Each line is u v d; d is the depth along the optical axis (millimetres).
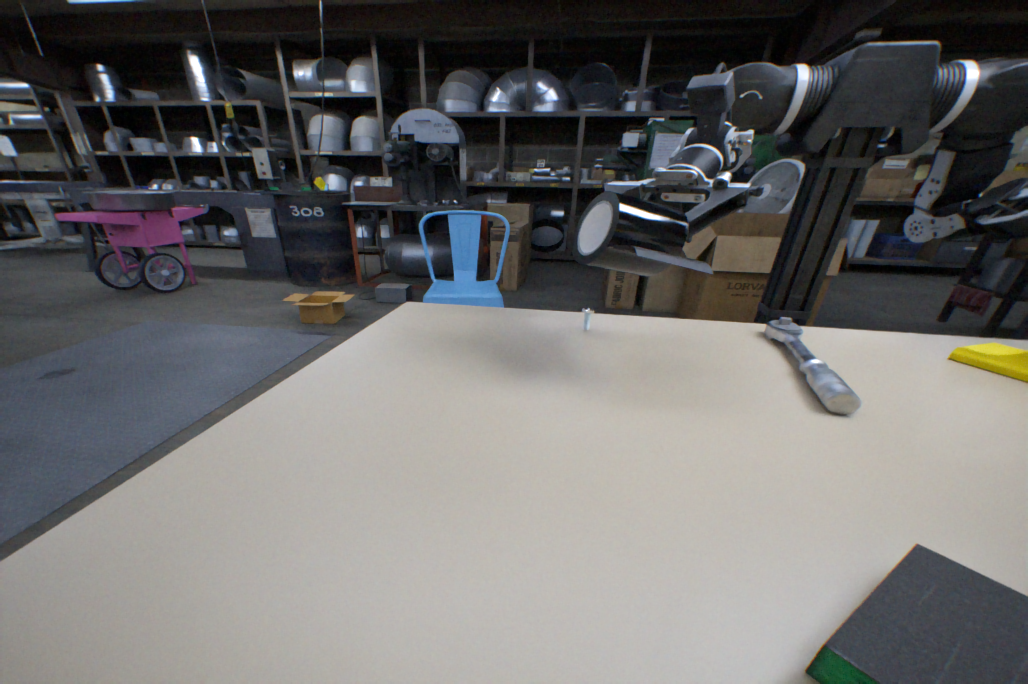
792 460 339
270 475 313
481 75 4582
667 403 423
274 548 251
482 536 262
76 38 4974
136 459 1455
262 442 351
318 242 3593
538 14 3967
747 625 212
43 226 4997
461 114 4444
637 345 571
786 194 2844
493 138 5210
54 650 196
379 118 4566
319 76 4930
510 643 202
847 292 3870
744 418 398
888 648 180
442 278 4154
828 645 181
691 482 312
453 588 229
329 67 4809
